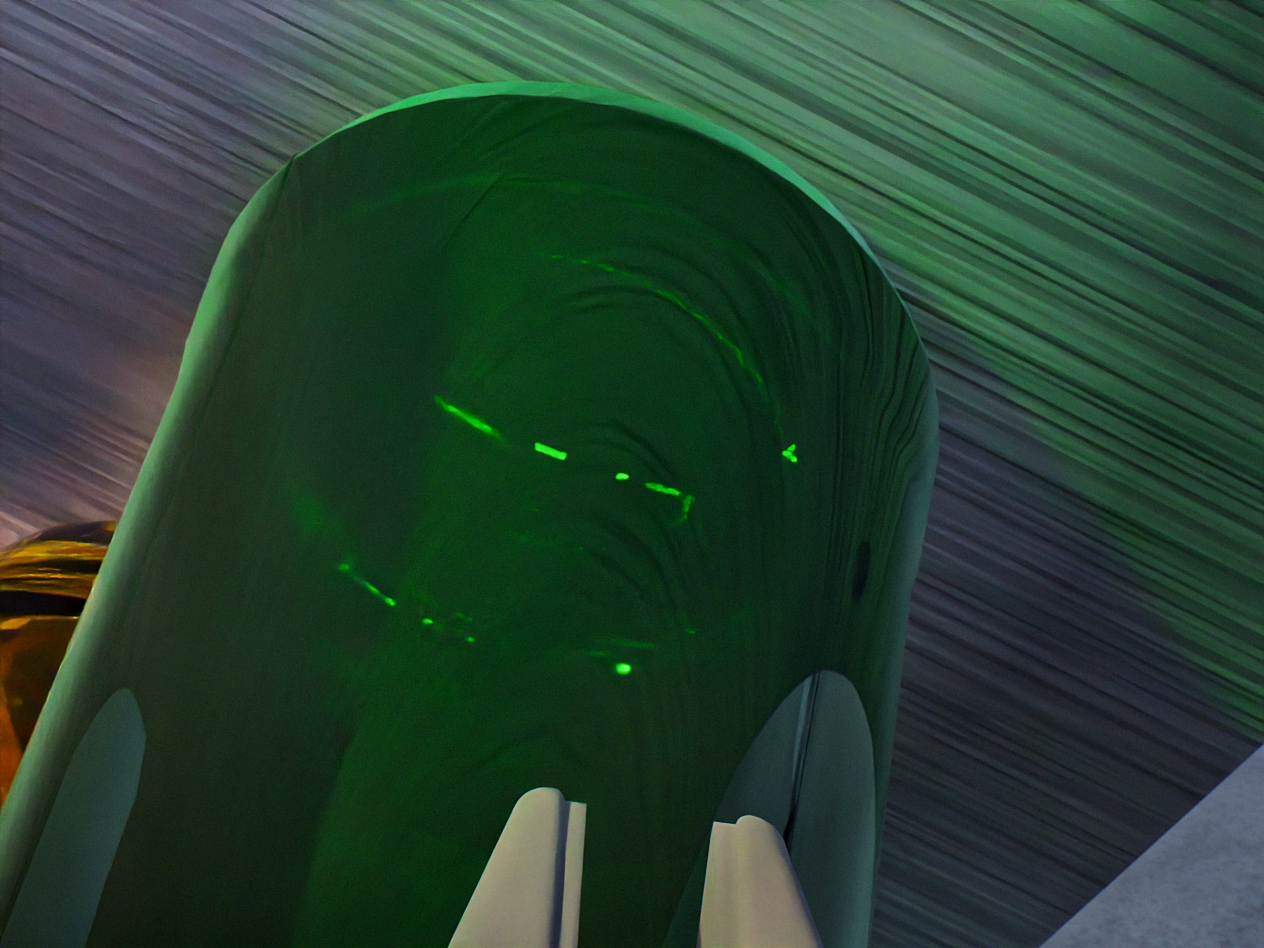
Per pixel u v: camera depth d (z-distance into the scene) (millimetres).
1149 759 373
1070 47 313
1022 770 380
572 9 327
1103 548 354
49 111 355
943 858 394
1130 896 1362
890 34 318
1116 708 370
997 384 343
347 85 341
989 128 322
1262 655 358
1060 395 342
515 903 127
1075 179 323
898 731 382
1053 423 345
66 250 368
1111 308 332
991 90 319
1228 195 319
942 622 368
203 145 352
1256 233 321
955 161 326
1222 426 338
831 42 321
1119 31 310
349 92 342
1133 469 346
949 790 386
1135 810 380
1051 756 378
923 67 319
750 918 128
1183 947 1373
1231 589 353
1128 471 346
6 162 362
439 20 332
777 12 320
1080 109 318
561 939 126
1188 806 377
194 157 354
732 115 330
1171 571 354
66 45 348
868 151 328
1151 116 316
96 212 363
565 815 135
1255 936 1356
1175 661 362
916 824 392
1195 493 345
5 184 364
